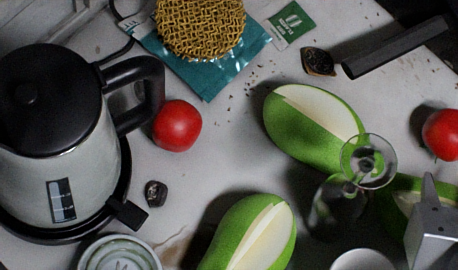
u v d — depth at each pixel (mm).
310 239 1180
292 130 1154
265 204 1117
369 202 1203
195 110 1167
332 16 1286
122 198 1152
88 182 1052
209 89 1219
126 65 1008
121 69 1006
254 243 1120
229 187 1193
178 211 1177
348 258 1083
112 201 1131
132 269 1138
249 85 1240
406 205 1142
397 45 1207
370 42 1278
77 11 1208
